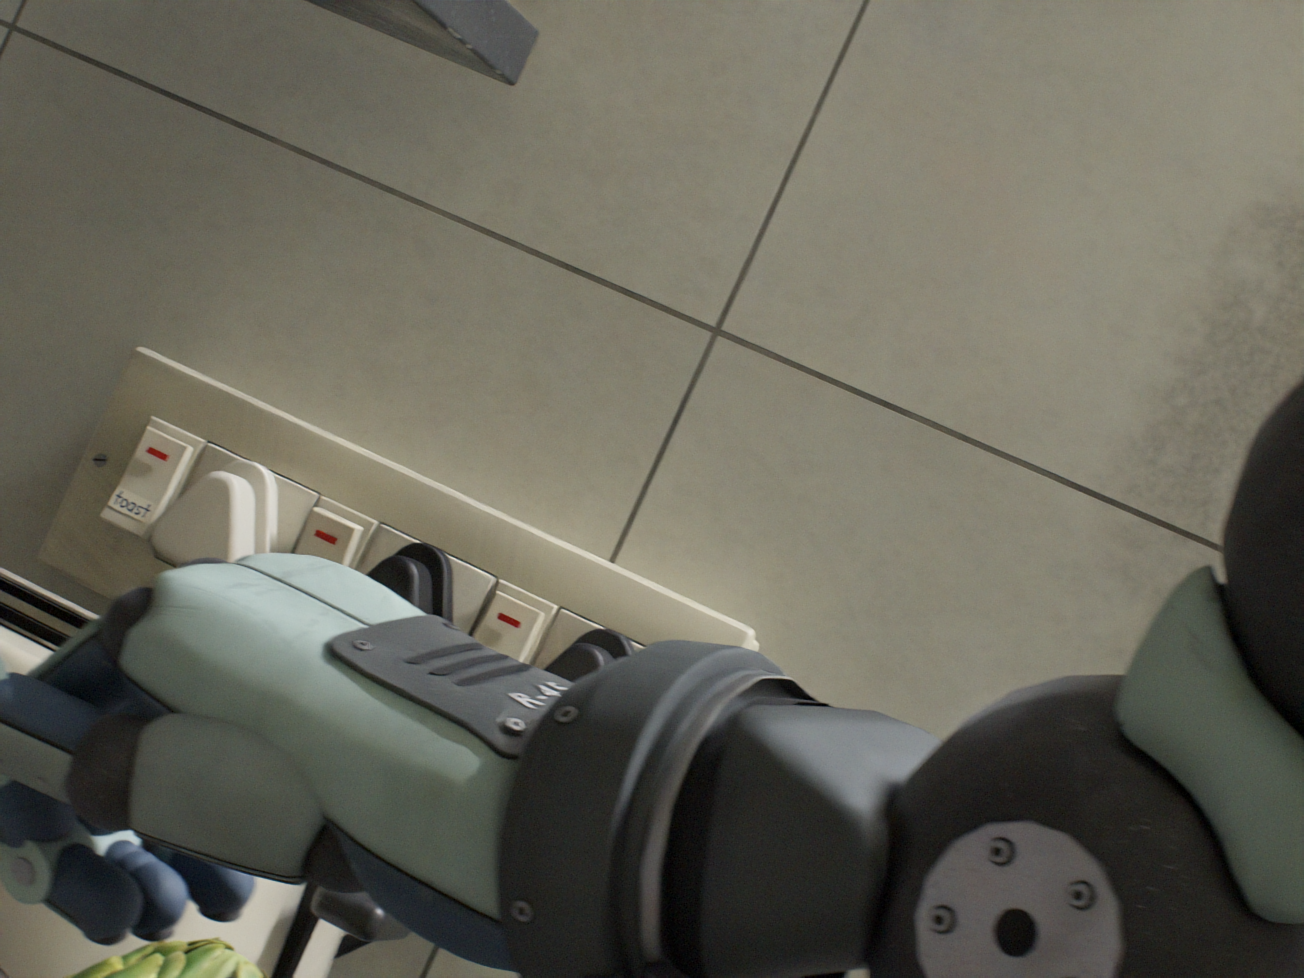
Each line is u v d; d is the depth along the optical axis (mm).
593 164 1038
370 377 1049
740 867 415
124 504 1021
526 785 441
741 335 1016
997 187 1000
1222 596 412
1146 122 990
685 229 1026
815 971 423
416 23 968
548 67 1047
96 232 1083
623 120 1037
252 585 481
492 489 1032
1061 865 387
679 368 1020
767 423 1010
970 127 1005
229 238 1069
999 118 1003
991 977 391
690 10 1036
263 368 1059
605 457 1023
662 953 432
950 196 1004
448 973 1013
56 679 484
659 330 1024
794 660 997
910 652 987
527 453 1030
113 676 478
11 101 1099
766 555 1004
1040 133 999
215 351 1065
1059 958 386
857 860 407
